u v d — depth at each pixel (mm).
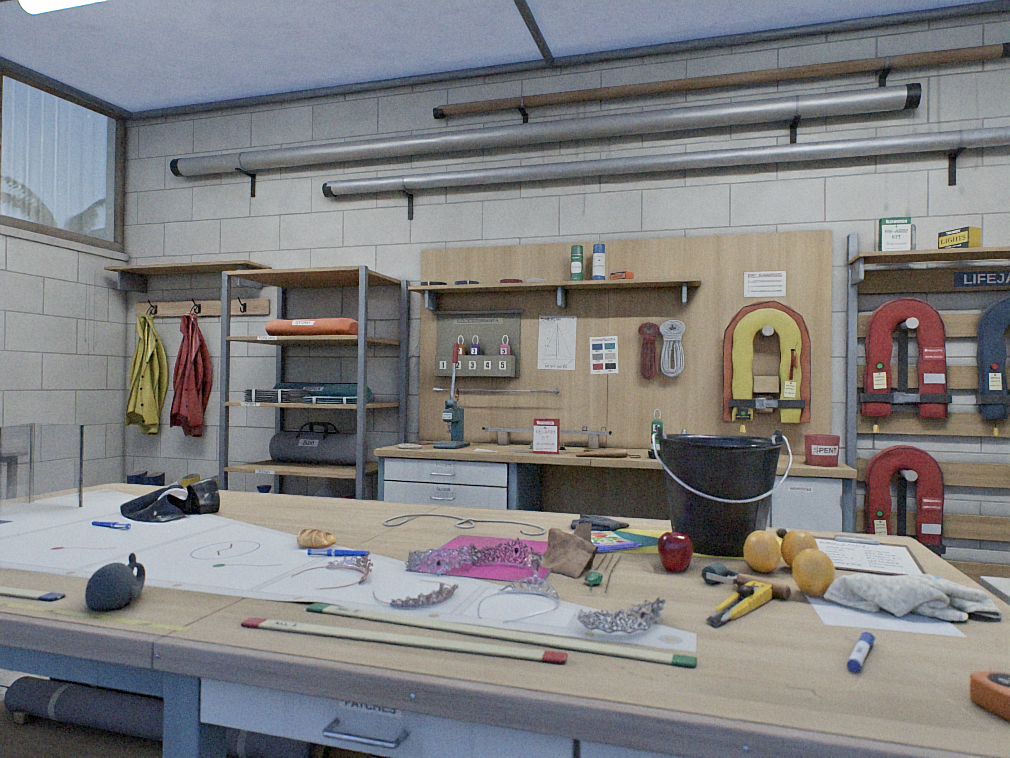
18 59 3646
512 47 3525
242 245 4241
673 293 3462
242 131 4251
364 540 1652
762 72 3289
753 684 879
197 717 1047
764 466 1511
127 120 4483
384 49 3506
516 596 1228
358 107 4019
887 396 3112
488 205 3777
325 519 1898
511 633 1032
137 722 1769
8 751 1729
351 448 3708
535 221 3698
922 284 3133
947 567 1469
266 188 4196
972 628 1095
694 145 3462
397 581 1313
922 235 3162
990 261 3082
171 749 1060
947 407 3049
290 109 4153
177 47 3458
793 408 3185
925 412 3077
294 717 991
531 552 1412
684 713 800
